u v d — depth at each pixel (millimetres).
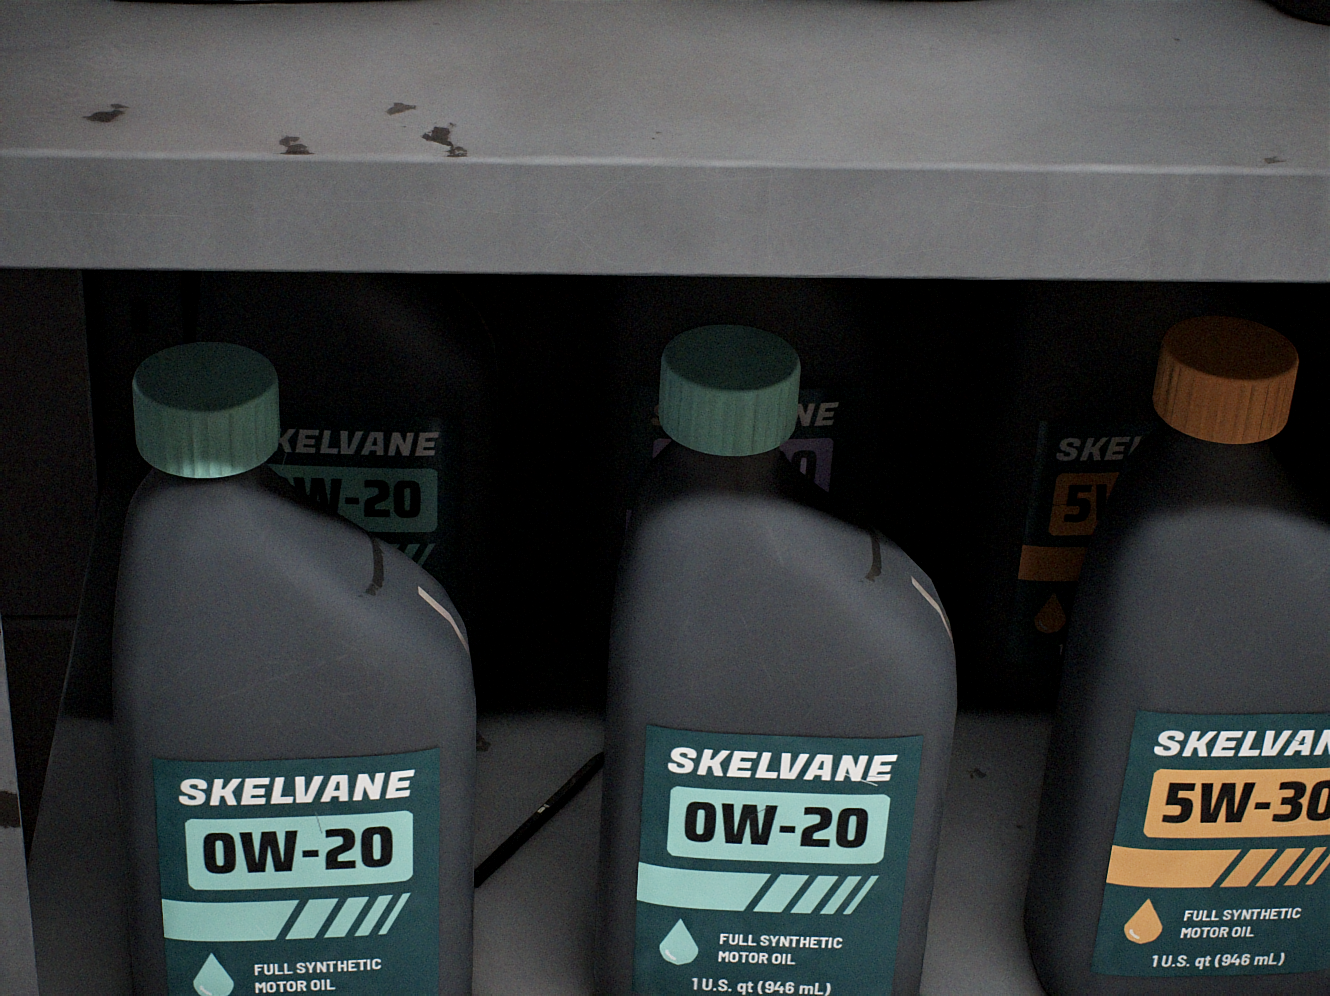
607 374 962
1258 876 846
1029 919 898
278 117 607
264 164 593
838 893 823
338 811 782
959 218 612
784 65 645
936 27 670
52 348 1142
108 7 655
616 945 843
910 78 643
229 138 597
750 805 804
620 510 988
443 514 954
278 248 604
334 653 756
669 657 780
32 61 626
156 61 630
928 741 797
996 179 607
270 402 734
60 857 921
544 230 606
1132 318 935
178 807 776
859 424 976
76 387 1153
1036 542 977
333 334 916
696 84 634
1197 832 834
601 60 643
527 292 1143
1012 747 999
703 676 781
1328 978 877
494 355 952
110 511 1102
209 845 783
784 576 769
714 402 745
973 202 610
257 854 787
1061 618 996
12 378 1149
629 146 603
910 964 848
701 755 794
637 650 783
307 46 641
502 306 1146
